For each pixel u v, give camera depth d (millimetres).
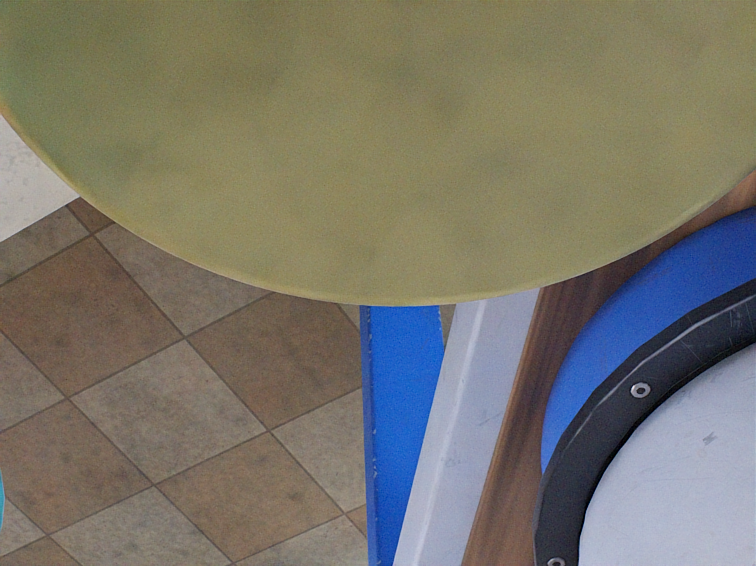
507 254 153
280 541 1672
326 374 1520
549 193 149
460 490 441
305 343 1494
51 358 1495
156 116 141
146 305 1457
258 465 1597
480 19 136
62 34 136
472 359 410
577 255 153
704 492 340
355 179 147
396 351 829
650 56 139
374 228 150
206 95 140
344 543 1677
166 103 141
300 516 1648
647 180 148
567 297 395
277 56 138
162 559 1685
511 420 422
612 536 361
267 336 1486
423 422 786
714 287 364
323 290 155
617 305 389
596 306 397
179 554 1680
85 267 1426
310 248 152
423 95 141
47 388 1520
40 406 1535
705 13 136
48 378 1511
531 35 137
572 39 138
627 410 366
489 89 141
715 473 340
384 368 816
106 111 141
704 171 147
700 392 353
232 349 1495
